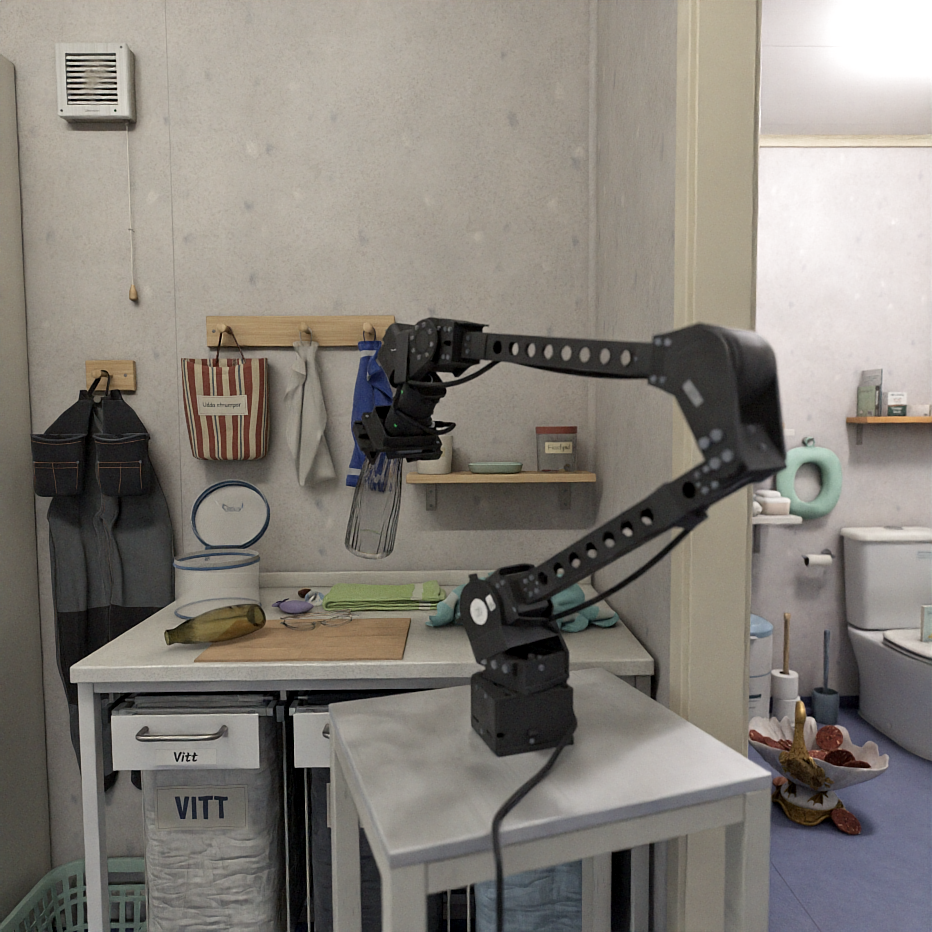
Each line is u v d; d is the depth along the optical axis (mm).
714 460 601
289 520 1704
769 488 3137
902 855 2120
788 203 3059
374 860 1261
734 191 971
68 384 1674
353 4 1631
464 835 650
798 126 2940
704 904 1036
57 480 1554
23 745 1633
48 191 1645
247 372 1589
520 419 1699
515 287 1679
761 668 2845
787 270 3077
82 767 1178
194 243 1658
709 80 961
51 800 1738
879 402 2983
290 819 1423
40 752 1699
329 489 1701
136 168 1645
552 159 1661
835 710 3028
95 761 1178
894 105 2750
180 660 1171
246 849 1253
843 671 3197
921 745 2737
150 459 1689
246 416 1606
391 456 1025
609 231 1522
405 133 1651
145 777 1249
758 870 762
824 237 3071
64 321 1665
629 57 1337
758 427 638
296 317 1658
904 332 3104
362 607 1474
